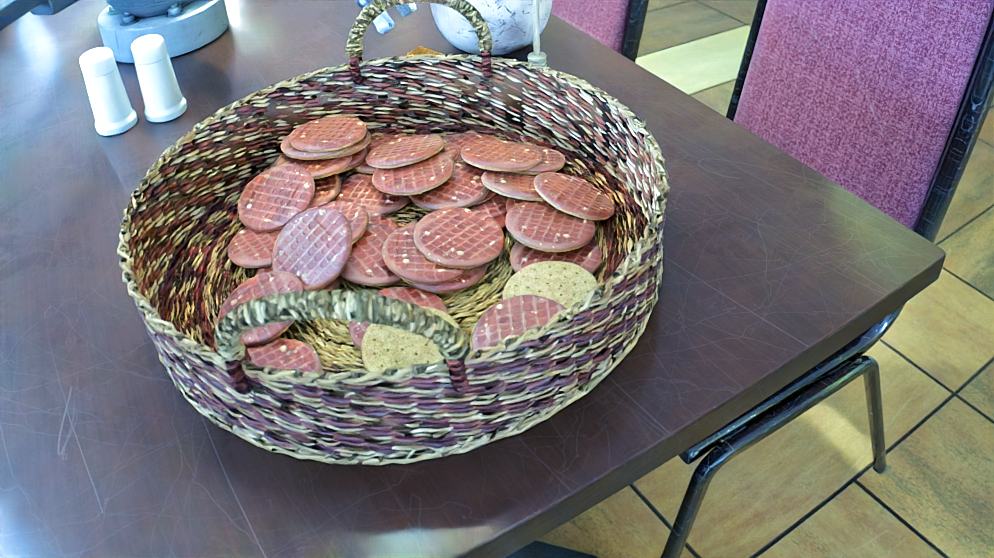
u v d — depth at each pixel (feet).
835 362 3.156
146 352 1.576
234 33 3.077
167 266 1.804
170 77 2.418
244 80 2.712
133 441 1.368
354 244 1.830
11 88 2.646
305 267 1.730
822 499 3.992
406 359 1.557
